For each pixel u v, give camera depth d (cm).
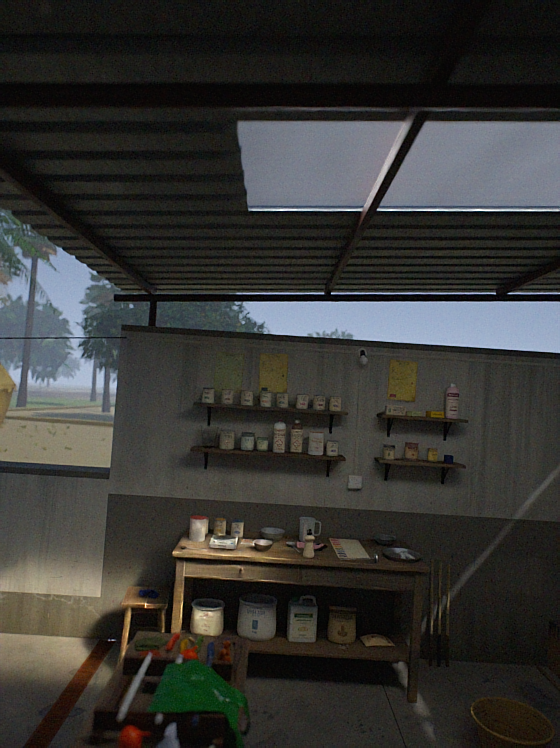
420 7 117.0
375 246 305.6
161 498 398.0
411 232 279.4
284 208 246.6
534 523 399.8
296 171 216.1
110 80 143.9
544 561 398.7
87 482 398.0
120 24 122.2
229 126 172.1
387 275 380.0
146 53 132.9
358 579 335.3
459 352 404.8
